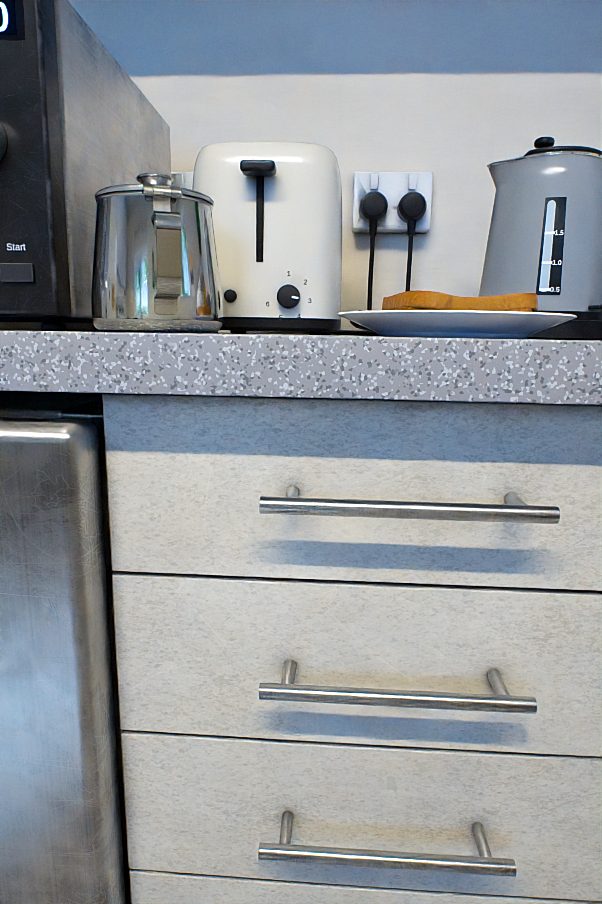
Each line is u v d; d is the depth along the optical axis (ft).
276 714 1.575
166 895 1.728
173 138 3.062
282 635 1.524
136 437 1.439
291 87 2.975
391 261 3.120
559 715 1.521
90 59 1.843
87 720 1.474
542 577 1.446
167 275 1.398
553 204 2.211
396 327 1.528
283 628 1.520
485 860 1.481
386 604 1.487
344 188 3.059
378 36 2.900
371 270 2.963
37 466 1.332
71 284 1.781
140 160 2.340
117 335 1.258
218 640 1.540
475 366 1.223
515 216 2.296
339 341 1.230
